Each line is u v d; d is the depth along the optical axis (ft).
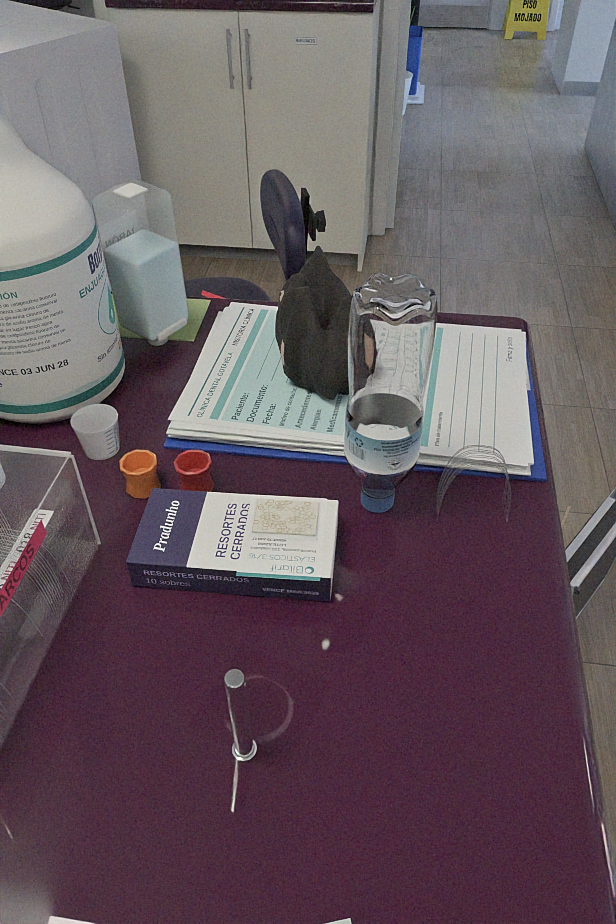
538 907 1.325
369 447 1.810
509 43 17.032
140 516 2.041
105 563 1.920
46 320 2.074
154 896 1.346
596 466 6.596
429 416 2.247
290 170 8.436
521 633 1.749
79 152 7.237
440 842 1.408
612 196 10.244
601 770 4.583
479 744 1.550
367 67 7.588
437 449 2.136
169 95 8.055
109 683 1.664
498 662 1.692
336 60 7.584
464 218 10.323
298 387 2.362
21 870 1.380
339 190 8.516
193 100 8.055
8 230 1.907
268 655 1.713
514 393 2.326
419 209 10.555
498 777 1.498
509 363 2.445
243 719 1.416
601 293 8.791
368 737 1.564
